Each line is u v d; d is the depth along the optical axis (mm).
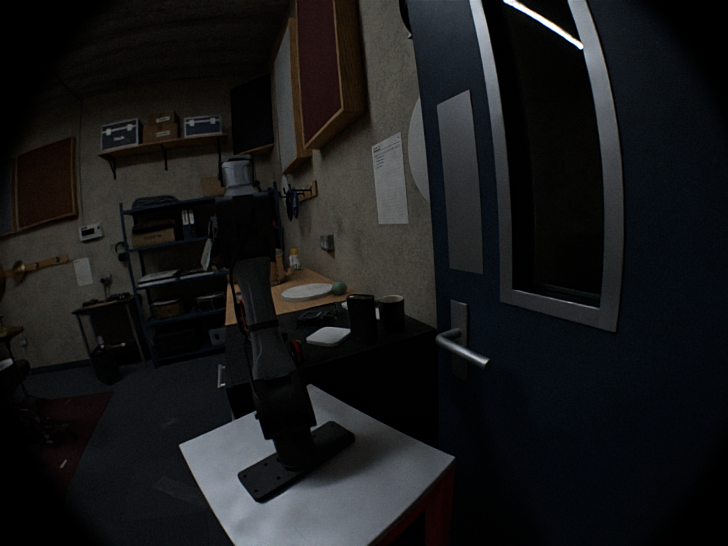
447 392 623
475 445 557
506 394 465
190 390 2202
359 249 1355
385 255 1141
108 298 2464
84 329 2521
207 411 1919
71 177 2171
